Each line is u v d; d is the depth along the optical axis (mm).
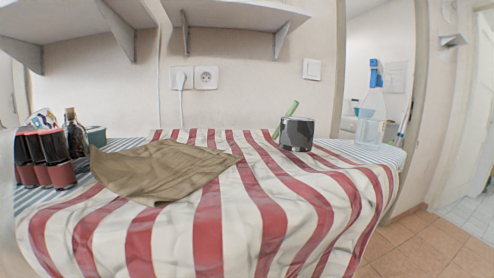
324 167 238
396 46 1375
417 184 1031
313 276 175
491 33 608
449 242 708
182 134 414
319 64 577
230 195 162
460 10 638
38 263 71
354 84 2133
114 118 499
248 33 510
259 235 107
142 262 86
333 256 170
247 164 253
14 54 261
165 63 488
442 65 754
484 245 541
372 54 1733
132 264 84
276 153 307
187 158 259
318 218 120
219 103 559
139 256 86
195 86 520
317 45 563
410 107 860
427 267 606
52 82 407
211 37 493
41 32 281
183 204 133
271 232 109
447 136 967
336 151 321
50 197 124
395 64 1439
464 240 665
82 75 432
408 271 631
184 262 92
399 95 1453
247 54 530
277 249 118
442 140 981
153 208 123
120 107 494
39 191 128
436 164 1054
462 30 680
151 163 231
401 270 654
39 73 371
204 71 512
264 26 468
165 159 251
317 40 557
